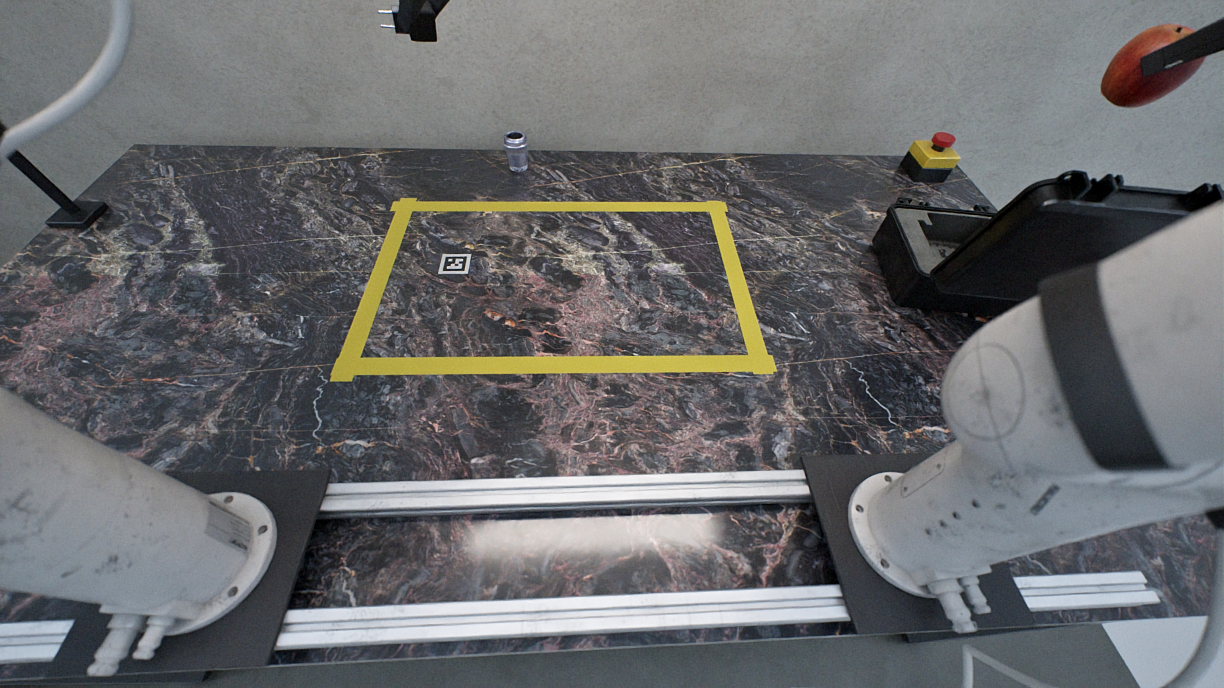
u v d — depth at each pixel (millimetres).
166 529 338
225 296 668
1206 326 159
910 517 403
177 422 548
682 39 859
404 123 953
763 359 641
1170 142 1108
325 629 408
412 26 650
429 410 572
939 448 570
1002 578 448
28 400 556
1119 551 504
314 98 902
